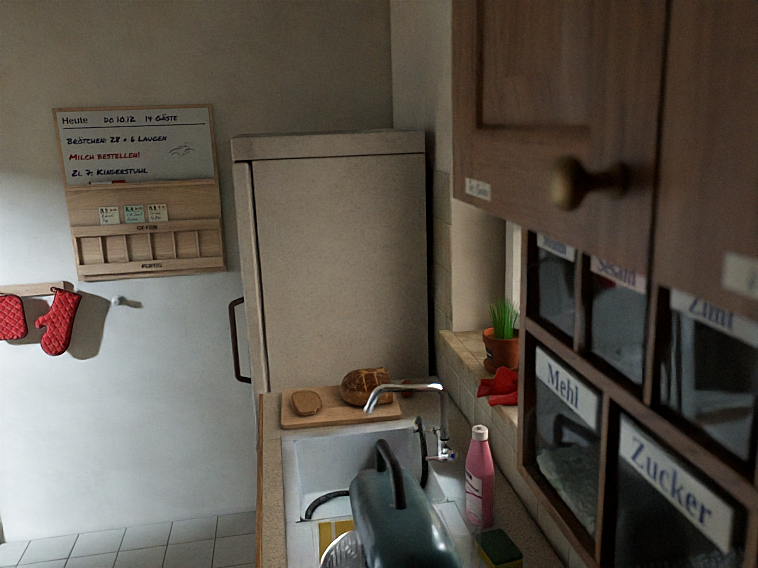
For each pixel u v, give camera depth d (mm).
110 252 2661
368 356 2214
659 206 330
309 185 2043
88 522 2935
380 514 847
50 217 2603
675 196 316
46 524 2902
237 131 2652
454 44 656
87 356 2759
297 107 2672
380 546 780
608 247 383
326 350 2182
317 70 2652
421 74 2206
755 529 396
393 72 2671
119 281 2710
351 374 2035
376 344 2209
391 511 851
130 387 2824
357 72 2681
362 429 1877
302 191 2043
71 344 2736
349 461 1866
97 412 2824
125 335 2767
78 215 2606
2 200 2557
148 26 2504
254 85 2622
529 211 498
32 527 2894
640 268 351
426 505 874
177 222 2665
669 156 319
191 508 3008
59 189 2585
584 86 411
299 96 2663
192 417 2906
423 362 2256
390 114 2746
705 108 290
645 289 501
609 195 367
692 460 450
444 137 1979
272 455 1754
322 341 2172
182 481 2969
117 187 2573
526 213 504
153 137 2585
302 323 2145
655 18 322
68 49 2474
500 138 548
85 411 2813
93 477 2890
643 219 345
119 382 2810
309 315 2143
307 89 2662
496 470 1645
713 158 287
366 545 811
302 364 2179
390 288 2171
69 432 2823
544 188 467
